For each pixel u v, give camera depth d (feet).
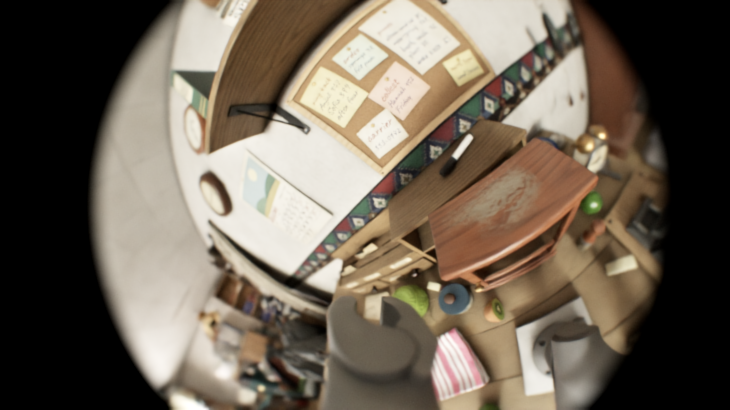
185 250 1.336
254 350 2.630
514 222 0.281
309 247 1.917
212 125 0.306
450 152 0.971
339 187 1.295
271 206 1.394
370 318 1.396
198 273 1.995
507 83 0.587
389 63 0.636
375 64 0.634
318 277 2.661
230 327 2.578
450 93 0.749
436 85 0.723
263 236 1.811
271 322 5.037
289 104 0.755
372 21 0.395
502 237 0.295
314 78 0.666
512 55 0.378
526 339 0.244
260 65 0.325
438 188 0.874
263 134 0.898
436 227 0.537
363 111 0.865
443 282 1.082
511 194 0.325
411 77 0.695
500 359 0.284
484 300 0.691
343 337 0.181
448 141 1.025
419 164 1.165
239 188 1.224
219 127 0.366
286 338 1.979
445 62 0.587
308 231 1.639
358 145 1.028
